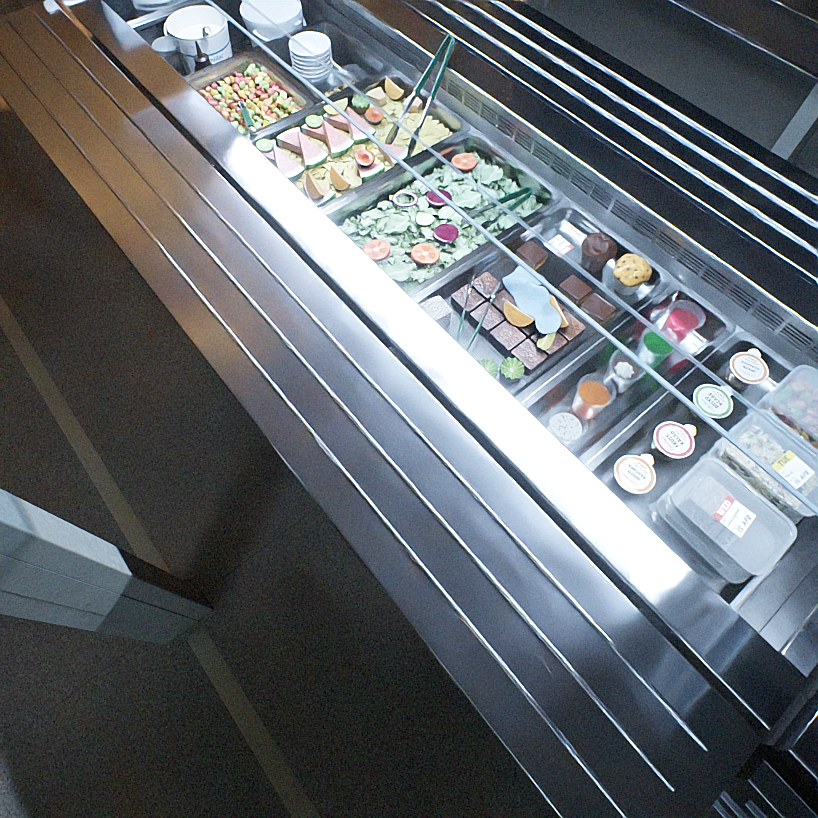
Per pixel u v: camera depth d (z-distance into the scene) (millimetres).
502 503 849
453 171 1389
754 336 1126
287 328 997
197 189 1152
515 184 1375
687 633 765
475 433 924
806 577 898
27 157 2453
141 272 1053
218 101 1509
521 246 1244
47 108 1268
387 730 1445
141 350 1986
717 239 1114
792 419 971
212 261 1068
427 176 1381
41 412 1864
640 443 1047
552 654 751
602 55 1408
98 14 1461
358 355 972
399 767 1408
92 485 1746
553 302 1131
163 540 1669
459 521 835
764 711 722
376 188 1310
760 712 721
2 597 859
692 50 2916
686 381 1070
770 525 976
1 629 1546
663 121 1288
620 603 783
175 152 1212
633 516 842
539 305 1155
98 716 1451
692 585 796
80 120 1259
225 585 1610
